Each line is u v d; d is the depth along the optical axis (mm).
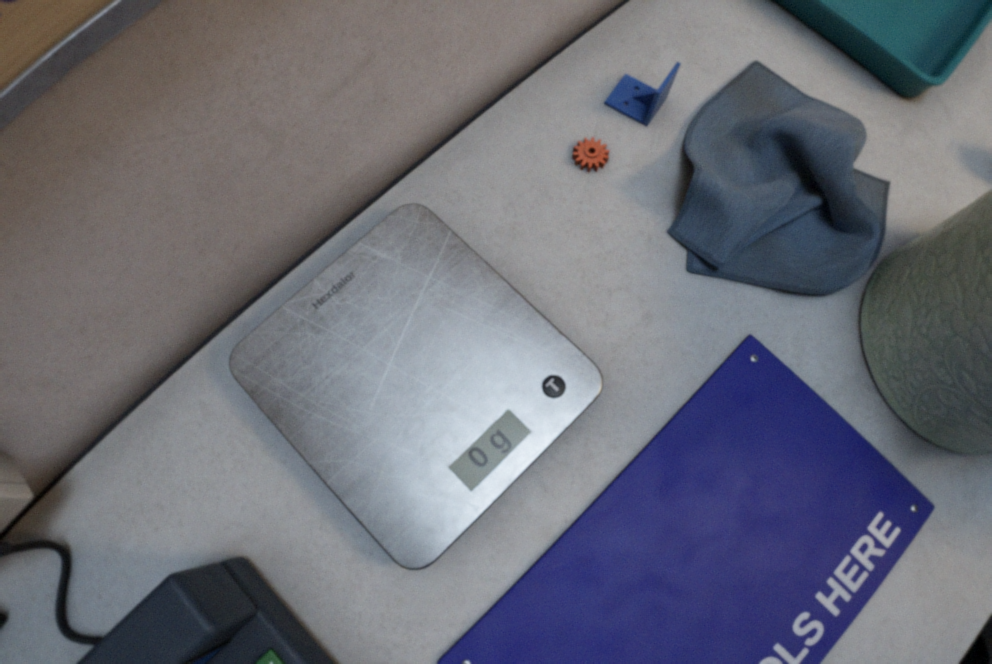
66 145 237
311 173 392
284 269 454
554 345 404
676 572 376
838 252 429
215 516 391
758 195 427
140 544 385
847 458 396
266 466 401
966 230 325
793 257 429
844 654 362
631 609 369
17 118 208
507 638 364
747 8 523
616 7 538
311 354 402
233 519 391
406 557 363
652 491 391
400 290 416
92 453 403
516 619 368
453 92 447
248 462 402
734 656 360
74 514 390
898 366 385
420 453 382
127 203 289
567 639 364
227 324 449
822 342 426
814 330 429
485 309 411
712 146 472
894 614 369
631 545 381
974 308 307
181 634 278
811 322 431
